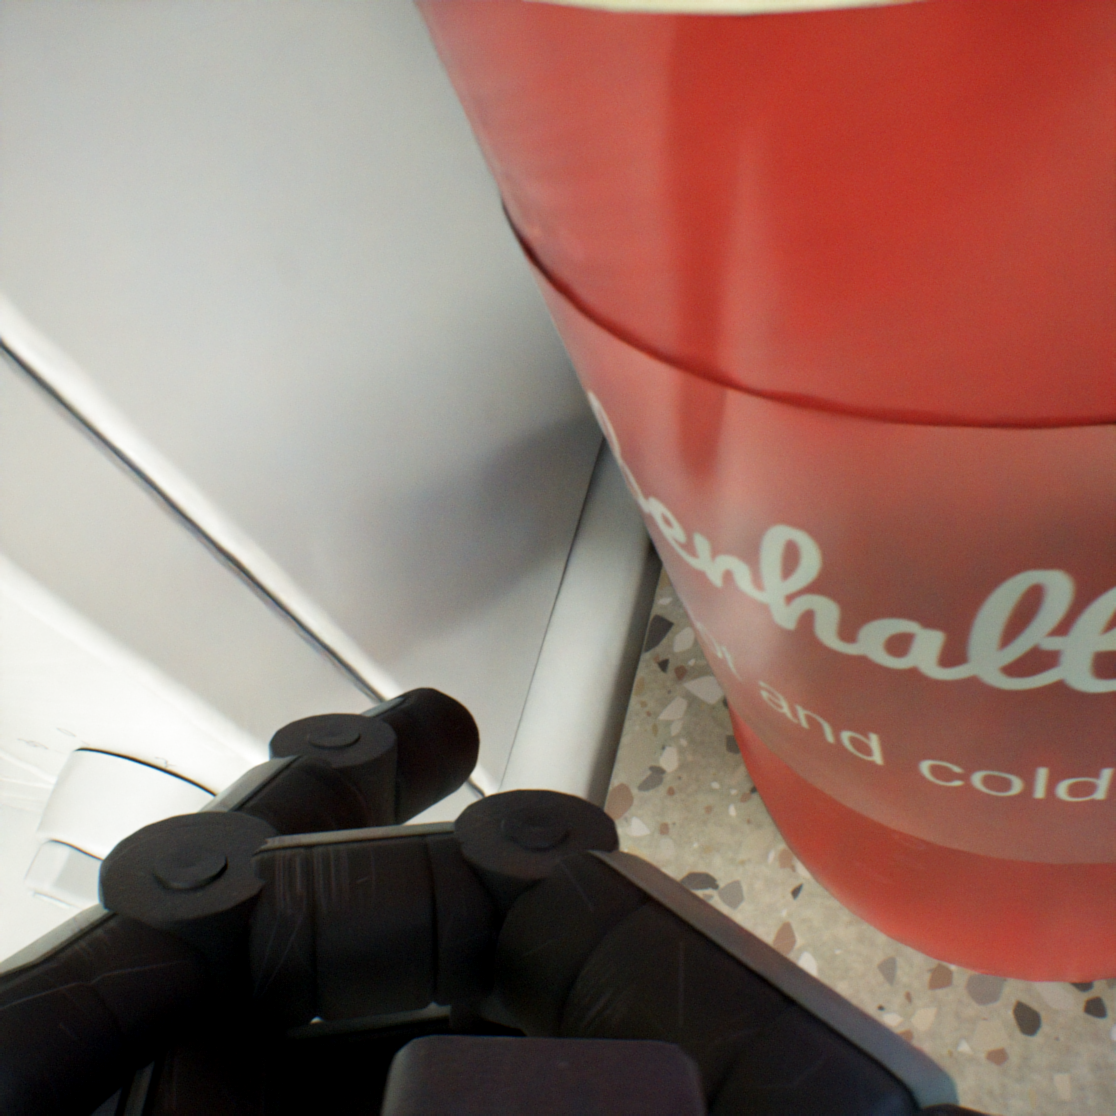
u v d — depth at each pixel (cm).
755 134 5.7
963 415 7.0
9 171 15.1
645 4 5.4
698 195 6.4
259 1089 8.9
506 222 29.7
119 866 9.6
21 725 23.9
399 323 24.7
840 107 5.3
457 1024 10.9
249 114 19.7
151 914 8.9
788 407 7.6
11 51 15.0
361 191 23.1
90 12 16.2
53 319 15.9
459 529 27.9
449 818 28.2
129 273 17.2
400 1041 10.6
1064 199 5.4
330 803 13.3
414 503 25.7
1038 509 7.5
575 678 34.0
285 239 20.8
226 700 19.9
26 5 15.2
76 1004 8.0
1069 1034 19.1
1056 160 5.2
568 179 7.3
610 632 34.6
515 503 31.0
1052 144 5.1
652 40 5.6
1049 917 16.2
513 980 9.4
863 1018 8.1
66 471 16.3
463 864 9.9
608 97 6.2
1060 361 6.3
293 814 12.7
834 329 6.7
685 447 9.3
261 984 9.2
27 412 15.6
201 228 18.6
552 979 9.0
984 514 7.7
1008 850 13.8
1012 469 7.2
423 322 25.7
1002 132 5.1
